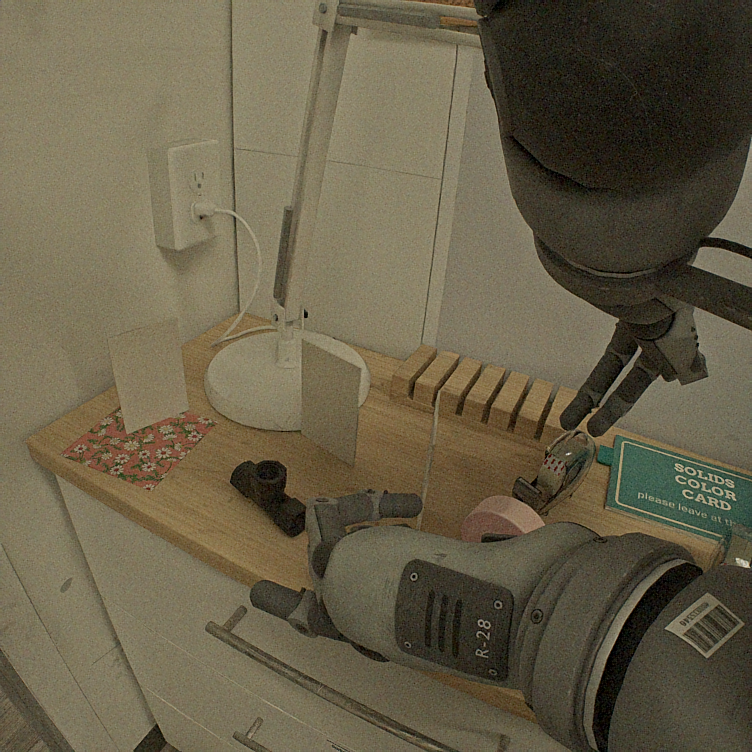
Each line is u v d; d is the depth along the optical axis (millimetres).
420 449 576
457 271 648
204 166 632
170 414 592
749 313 154
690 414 588
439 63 542
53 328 558
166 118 601
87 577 712
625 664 118
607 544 141
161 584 570
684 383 310
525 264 605
